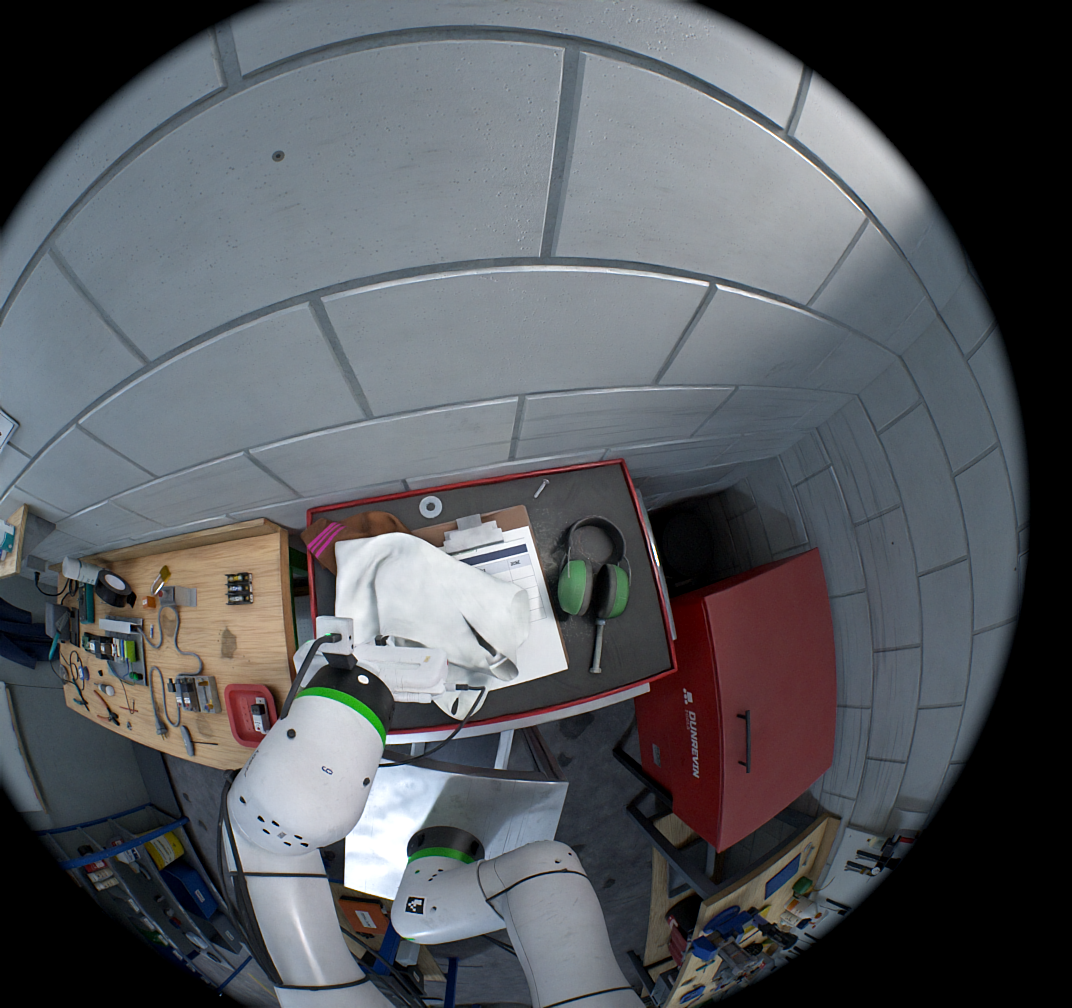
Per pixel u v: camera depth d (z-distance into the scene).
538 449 0.590
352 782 0.189
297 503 0.620
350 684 0.286
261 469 0.471
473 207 0.182
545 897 0.202
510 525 0.641
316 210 0.156
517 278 0.253
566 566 0.571
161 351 0.209
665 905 0.687
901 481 0.374
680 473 0.862
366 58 0.053
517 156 0.142
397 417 0.431
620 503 0.658
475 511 0.654
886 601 0.423
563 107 0.103
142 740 0.486
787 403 0.519
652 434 0.597
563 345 0.346
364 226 0.181
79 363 0.153
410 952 0.560
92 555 0.598
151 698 0.528
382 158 0.131
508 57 0.064
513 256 0.230
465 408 0.437
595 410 0.490
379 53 0.051
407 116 0.104
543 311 0.295
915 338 0.208
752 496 1.042
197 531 0.630
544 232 0.212
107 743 0.851
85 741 0.666
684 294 0.272
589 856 1.046
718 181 0.136
